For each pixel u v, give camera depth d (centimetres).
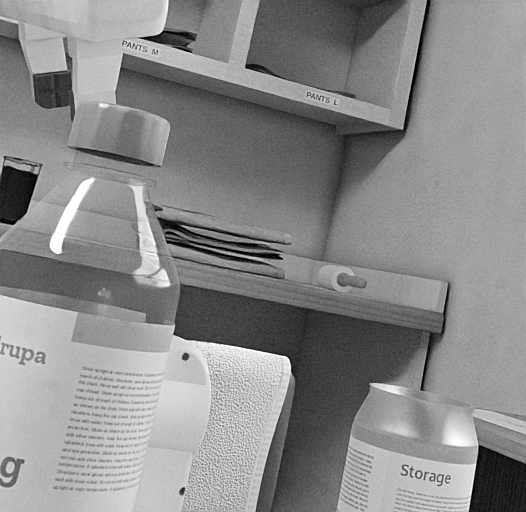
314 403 239.7
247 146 258.0
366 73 260.8
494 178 204.1
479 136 213.0
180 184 249.8
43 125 238.1
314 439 235.0
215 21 244.3
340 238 257.0
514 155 200.1
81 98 47.9
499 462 153.4
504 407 182.1
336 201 264.7
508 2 217.0
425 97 237.8
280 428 94.5
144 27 43.3
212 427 91.6
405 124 242.9
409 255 225.1
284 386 94.0
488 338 191.7
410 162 235.8
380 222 240.8
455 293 205.4
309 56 267.0
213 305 245.6
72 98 48.5
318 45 268.4
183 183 250.1
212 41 242.0
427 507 50.8
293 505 235.4
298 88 229.5
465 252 206.1
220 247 213.5
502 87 210.3
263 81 226.2
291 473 240.5
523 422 145.2
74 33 44.0
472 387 192.0
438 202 220.3
